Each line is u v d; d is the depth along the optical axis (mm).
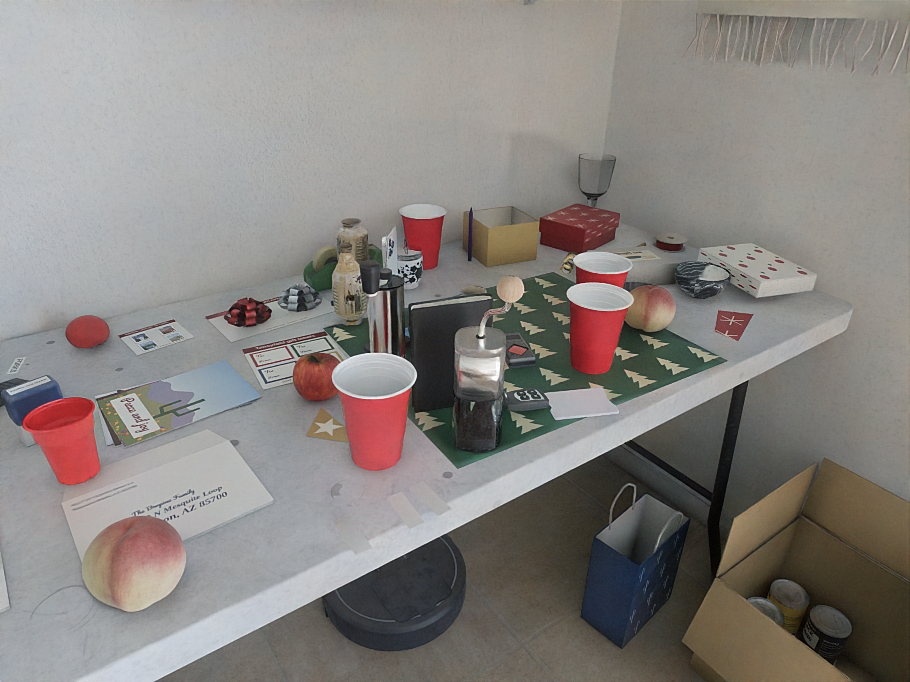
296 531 658
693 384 924
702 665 1299
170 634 550
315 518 674
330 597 1369
